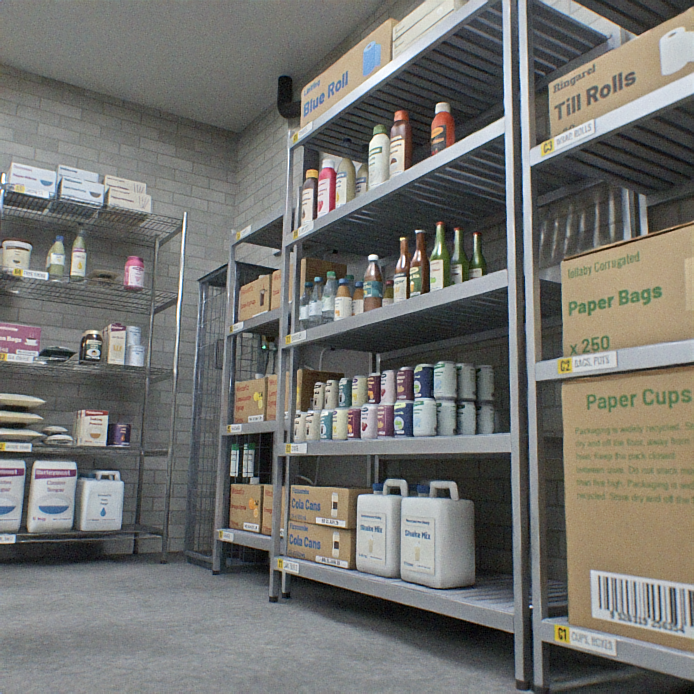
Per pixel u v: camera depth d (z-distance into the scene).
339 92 2.650
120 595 2.648
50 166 3.994
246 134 4.562
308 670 1.706
